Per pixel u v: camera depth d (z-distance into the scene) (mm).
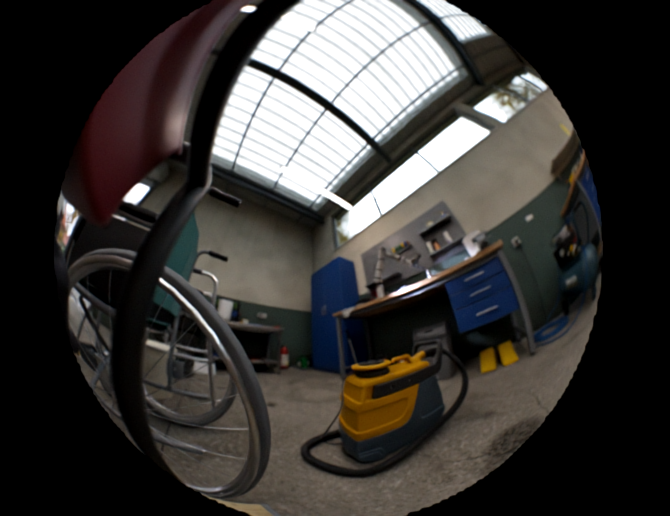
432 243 1807
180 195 89
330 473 161
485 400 277
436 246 1666
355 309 1700
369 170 3443
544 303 503
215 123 70
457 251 1499
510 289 605
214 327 217
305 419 571
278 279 3395
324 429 464
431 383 399
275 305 3042
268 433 154
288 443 330
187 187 96
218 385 900
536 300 598
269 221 4030
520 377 223
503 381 312
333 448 307
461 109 1587
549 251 546
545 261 581
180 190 91
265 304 2914
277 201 3724
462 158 1614
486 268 799
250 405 161
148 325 322
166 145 61
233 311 2097
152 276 60
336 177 3489
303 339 3025
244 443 266
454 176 1712
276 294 3183
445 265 1603
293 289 3518
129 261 134
